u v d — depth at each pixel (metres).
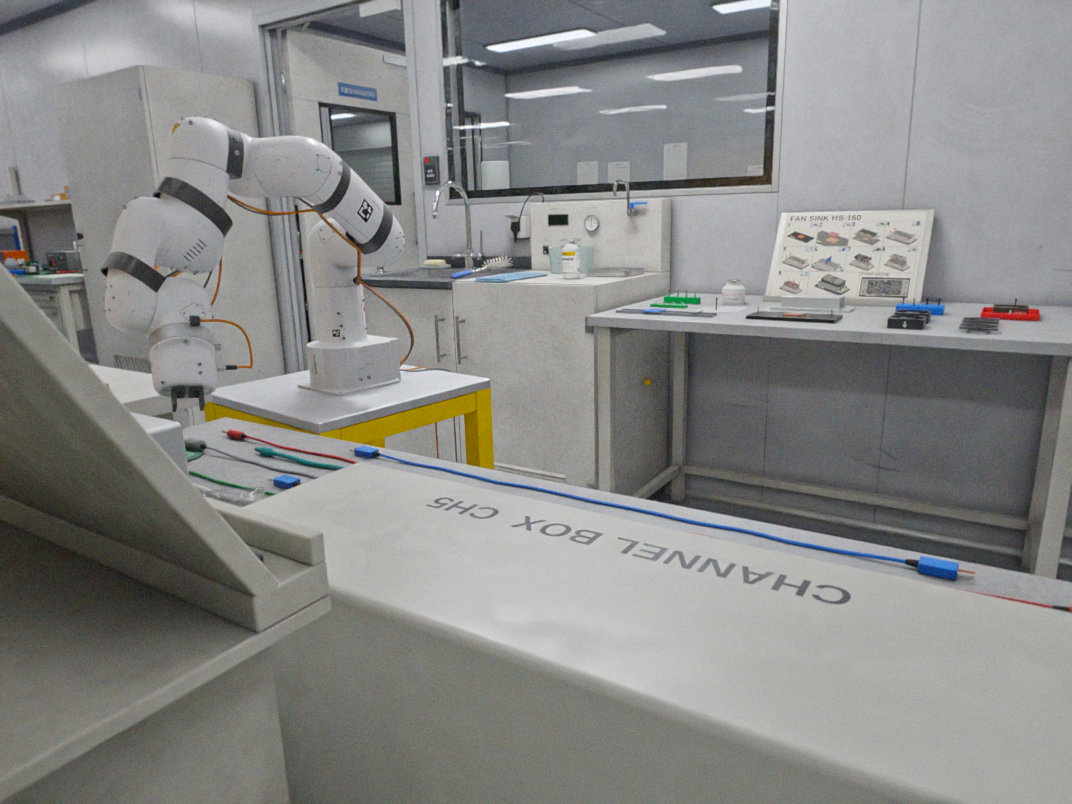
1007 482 2.303
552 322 2.368
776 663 0.228
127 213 0.899
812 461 2.624
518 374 2.487
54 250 5.220
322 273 1.204
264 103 3.717
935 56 2.157
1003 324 1.818
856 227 2.331
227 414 1.227
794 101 2.392
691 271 2.710
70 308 3.915
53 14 4.576
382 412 1.130
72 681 0.195
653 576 0.285
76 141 3.647
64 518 0.269
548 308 2.364
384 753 0.287
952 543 2.422
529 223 3.037
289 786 0.332
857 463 2.540
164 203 0.919
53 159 4.957
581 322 2.310
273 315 3.991
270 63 3.690
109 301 0.895
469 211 3.064
